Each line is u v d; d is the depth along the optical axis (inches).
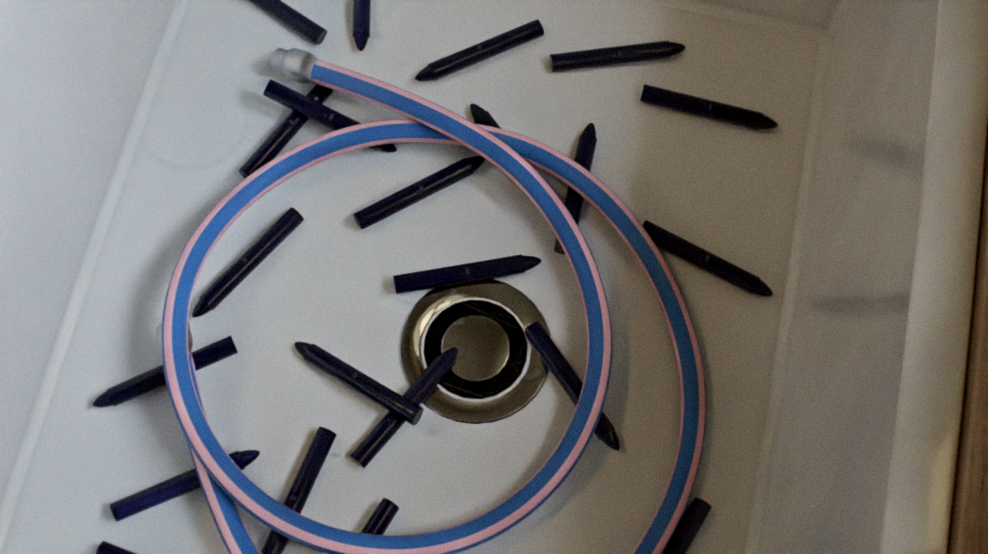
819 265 29.86
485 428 30.37
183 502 29.44
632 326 31.39
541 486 29.04
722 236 32.30
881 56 28.16
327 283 31.40
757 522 29.81
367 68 33.44
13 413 28.70
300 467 29.51
